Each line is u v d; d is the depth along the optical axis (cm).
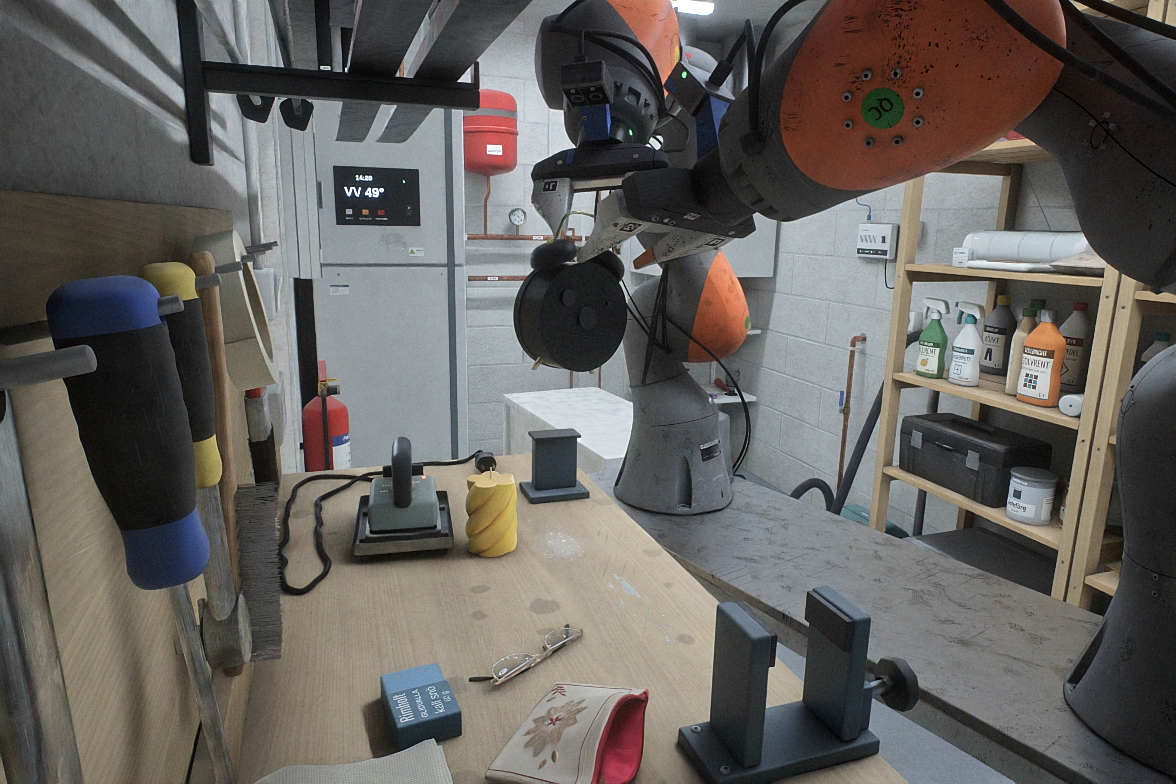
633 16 79.1
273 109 209.0
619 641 81.5
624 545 105.9
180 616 26.2
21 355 24.4
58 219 28.6
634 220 56.6
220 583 36.2
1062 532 189.5
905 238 234.8
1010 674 92.6
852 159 45.5
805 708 68.5
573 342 68.8
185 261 54.9
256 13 202.3
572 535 108.9
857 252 315.4
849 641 61.8
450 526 107.2
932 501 289.1
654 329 137.3
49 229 27.6
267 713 68.5
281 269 217.7
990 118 40.5
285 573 95.5
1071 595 188.1
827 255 340.9
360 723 67.4
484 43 60.7
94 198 33.5
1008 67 38.7
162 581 24.9
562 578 95.6
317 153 281.4
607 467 183.6
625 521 114.4
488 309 380.4
